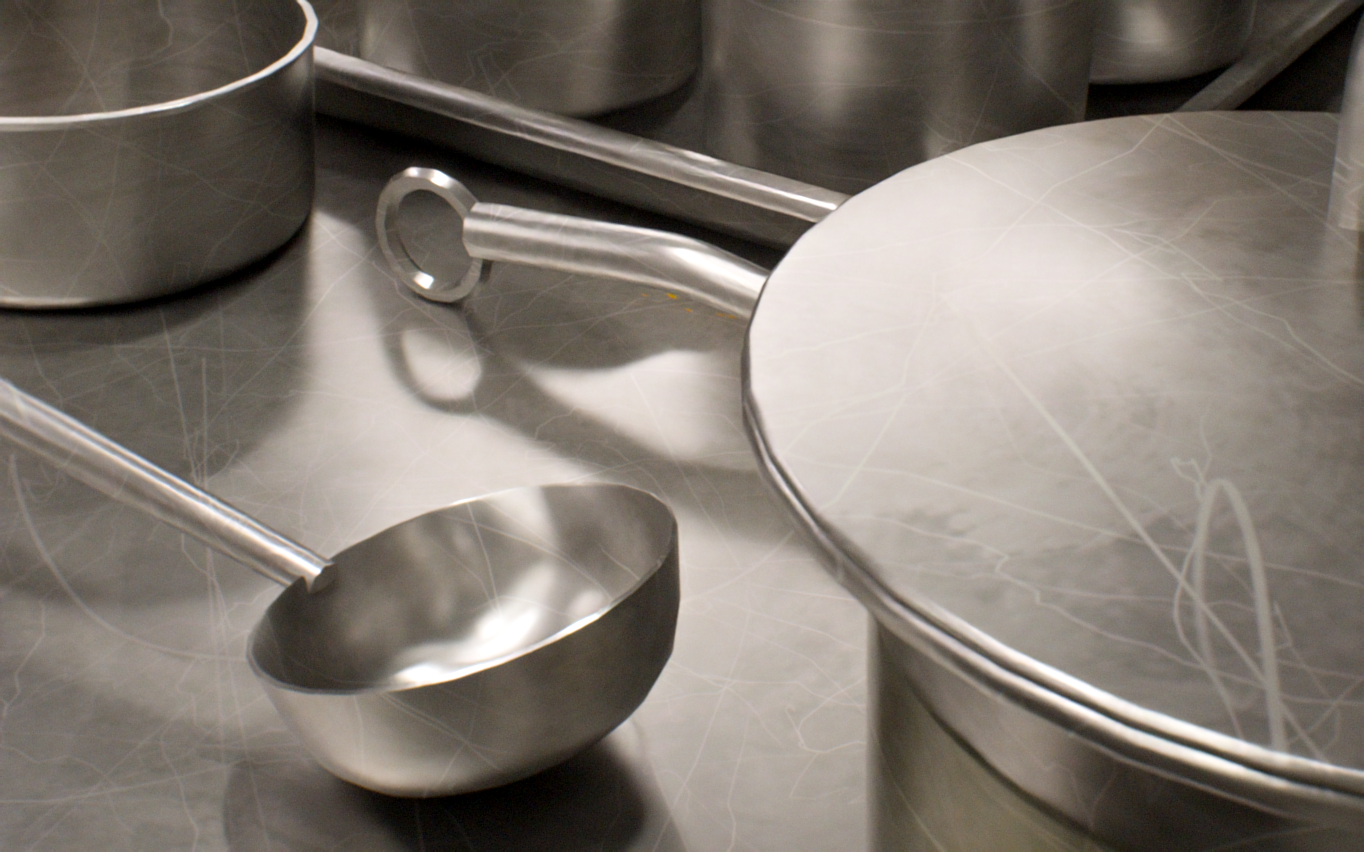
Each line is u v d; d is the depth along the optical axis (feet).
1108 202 0.835
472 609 1.063
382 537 1.055
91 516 1.171
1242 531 0.626
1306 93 1.764
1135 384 0.698
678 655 1.067
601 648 0.906
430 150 1.627
